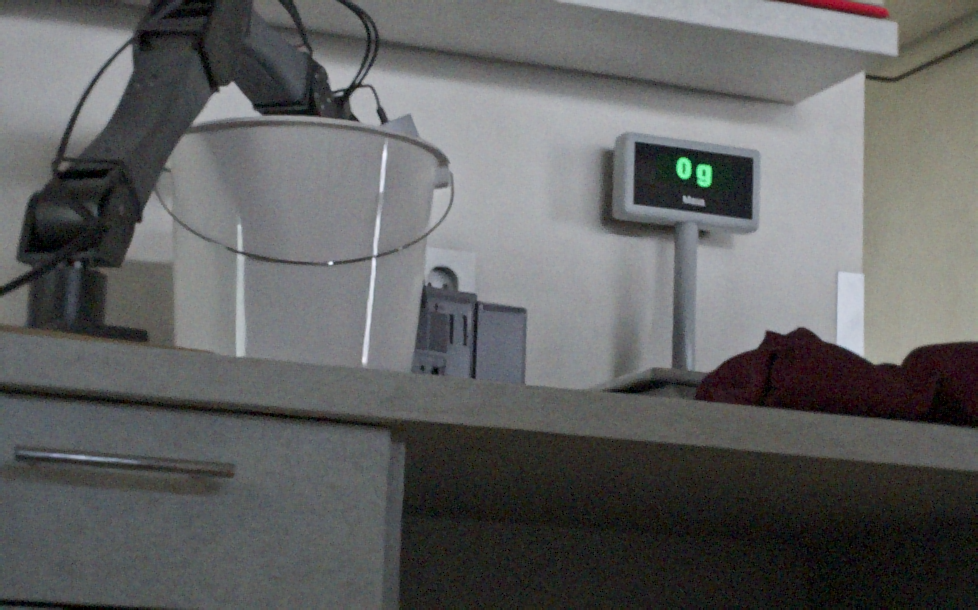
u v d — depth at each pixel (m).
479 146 2.812
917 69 7.384
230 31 2.239
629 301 2.853
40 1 2.644
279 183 2.204
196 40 2.188
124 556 1.860
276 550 1.906
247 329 2.194
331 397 1.911
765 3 2.707
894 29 2.765
